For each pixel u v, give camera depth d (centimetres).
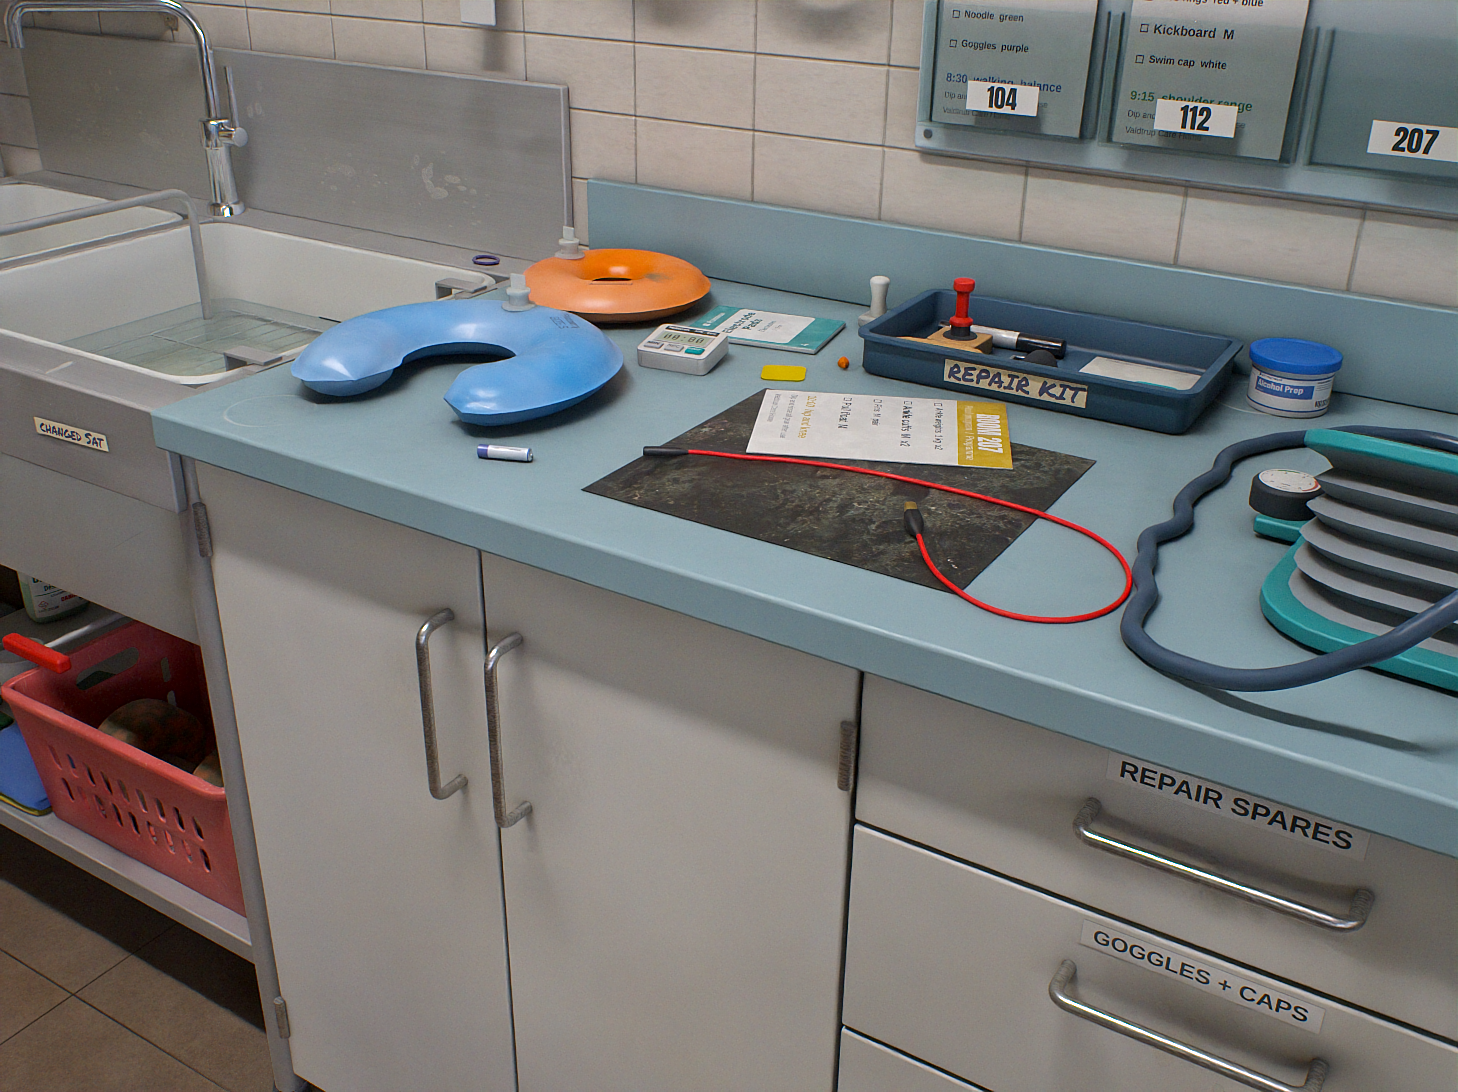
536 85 165.2
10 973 187.8
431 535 113.2
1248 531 103.1
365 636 122.5
